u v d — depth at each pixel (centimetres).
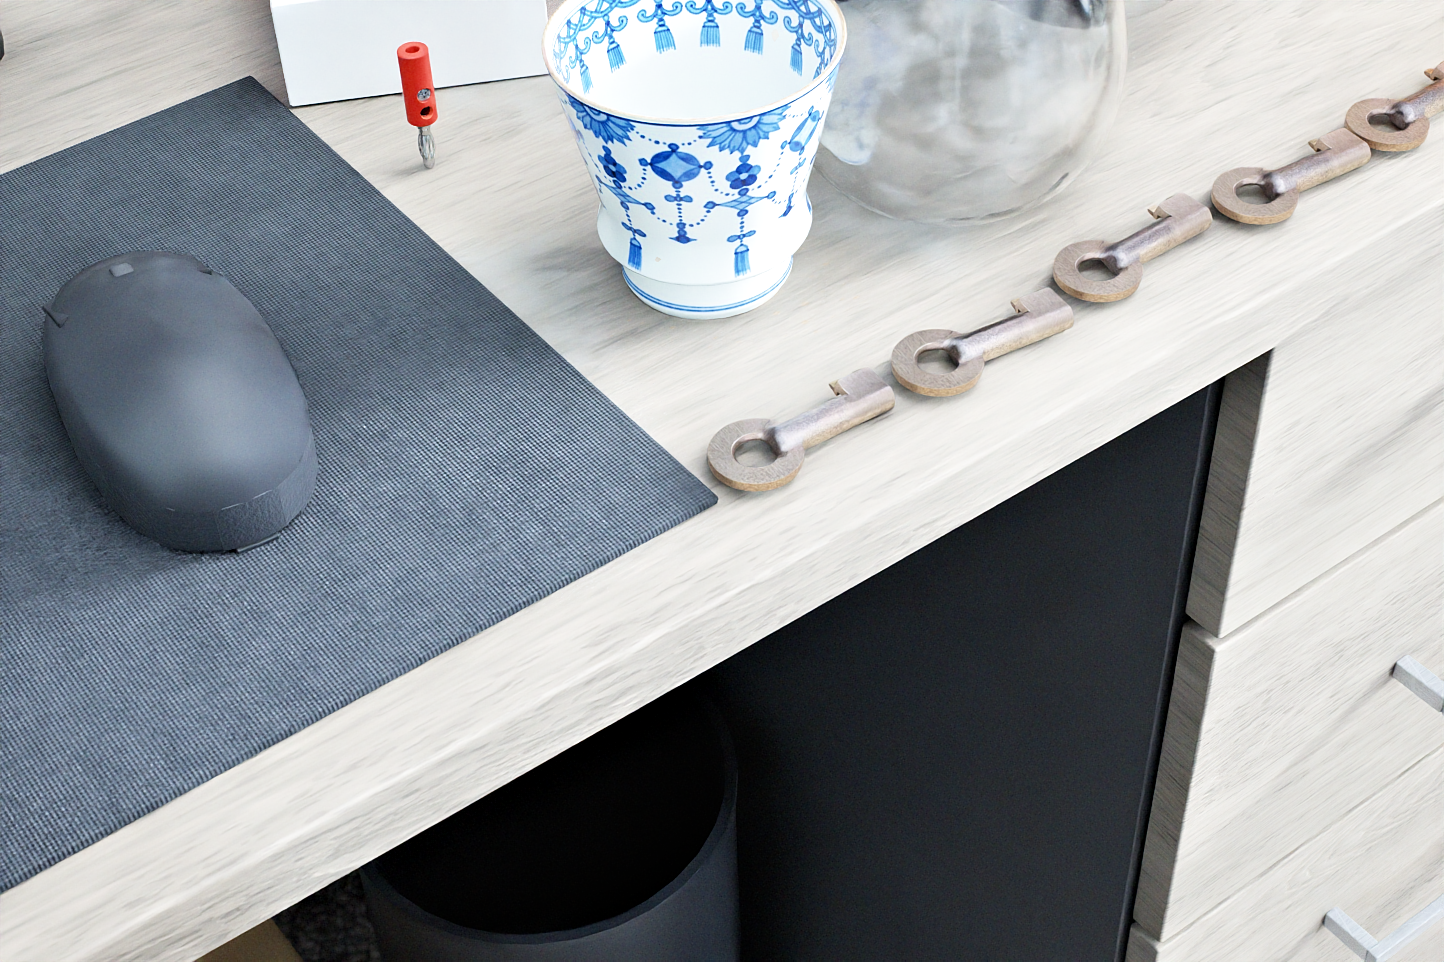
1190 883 88.3
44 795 51.1
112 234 67.3
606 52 63.0
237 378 56.9
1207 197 67.4
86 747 52.1
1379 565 82.0
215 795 51.3
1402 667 88.2
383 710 53.1
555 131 71.2
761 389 61.4
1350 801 94.4
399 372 62.0
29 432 60.6
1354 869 99.7
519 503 57.9
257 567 56.4
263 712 52.7
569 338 63.3
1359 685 87.5
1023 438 59.8
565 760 126.7
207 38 76.2
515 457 59.2
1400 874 104.1
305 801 51.1
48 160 70.4
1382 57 72.9
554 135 71.0
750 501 58.1
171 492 55.4
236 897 50.3
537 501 57.9
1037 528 83.3
